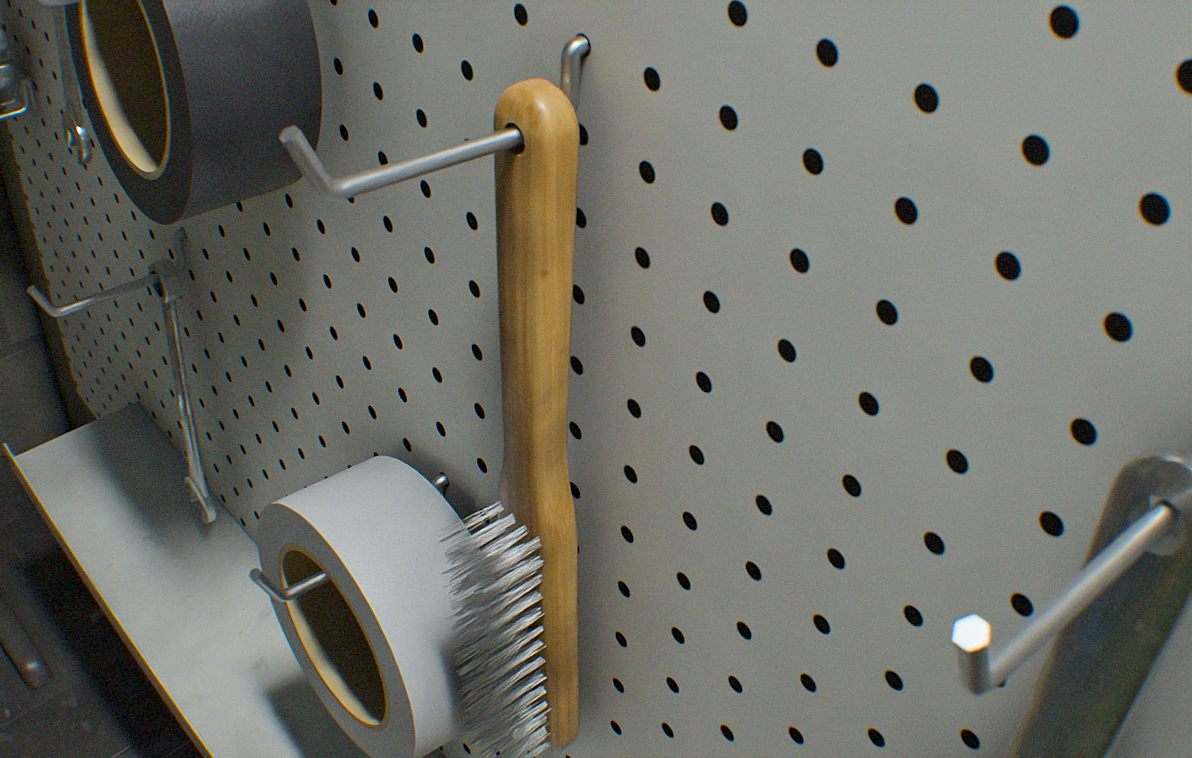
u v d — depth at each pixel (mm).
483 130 363
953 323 254
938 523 281
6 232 1065
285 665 662
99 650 928
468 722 471
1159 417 223
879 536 298
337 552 441
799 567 328
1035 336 239
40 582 979
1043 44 212
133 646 652
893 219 256
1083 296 226
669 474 358
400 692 442
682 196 306
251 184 422
